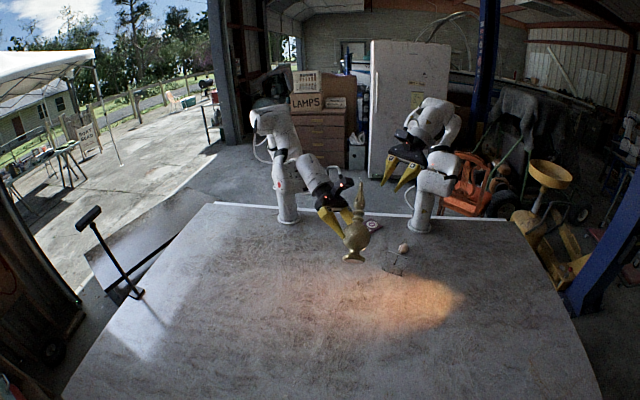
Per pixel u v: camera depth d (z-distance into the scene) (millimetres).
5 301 732
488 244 1059
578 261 1348
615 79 3291
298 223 1285
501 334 659
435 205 2634
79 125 6111
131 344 650
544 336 600
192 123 6570
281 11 5973
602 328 1003
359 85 7412
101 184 3458
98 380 494
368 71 5778
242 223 1295
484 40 2837
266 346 713
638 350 691
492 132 5093
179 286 914
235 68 3955
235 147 4466
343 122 3112
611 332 938
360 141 3236
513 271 892
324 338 740
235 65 3924
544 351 553
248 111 5068
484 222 1206
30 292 1050
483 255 1002
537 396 433
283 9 5902
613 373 687
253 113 918
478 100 3329
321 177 747
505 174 2187
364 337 735
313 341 731
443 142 1047
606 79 3611
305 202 2788
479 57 3057
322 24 8291
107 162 4425
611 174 2691
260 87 5865
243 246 1140
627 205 867
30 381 569
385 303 848
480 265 953
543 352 551
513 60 7572
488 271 917
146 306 807
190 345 691
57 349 959
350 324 783
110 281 1217
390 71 2386
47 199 3070
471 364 595
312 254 1089
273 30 5623
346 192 2943
